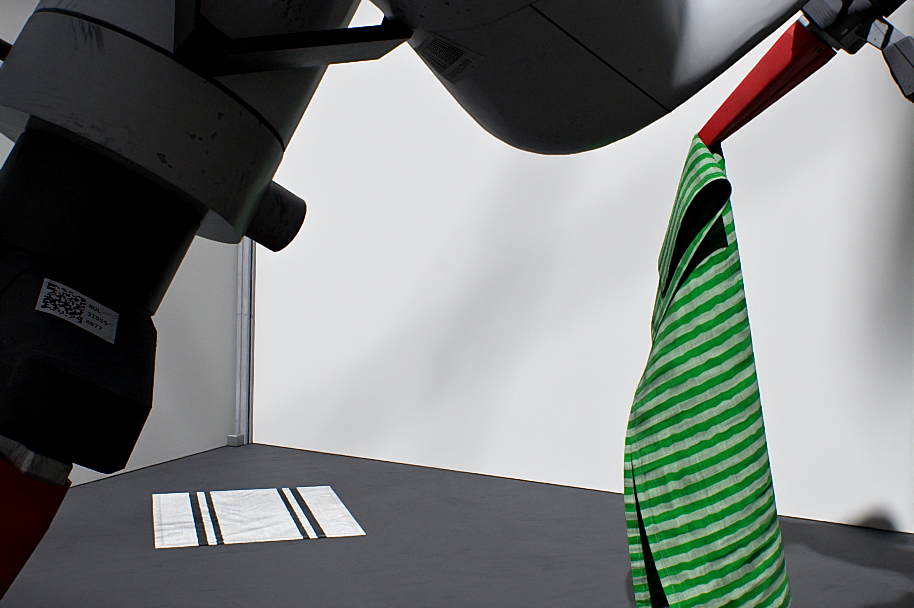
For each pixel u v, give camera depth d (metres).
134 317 0.243
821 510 1.219
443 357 1.429
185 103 0.245
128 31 0.243
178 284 1.433
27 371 0.209
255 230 0.294
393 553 1.043
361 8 1.463
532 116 0.274
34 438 0.208
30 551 0.227
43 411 0.209
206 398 1.502
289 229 0.297
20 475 0.221
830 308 1.205
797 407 1.226
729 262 0.842
